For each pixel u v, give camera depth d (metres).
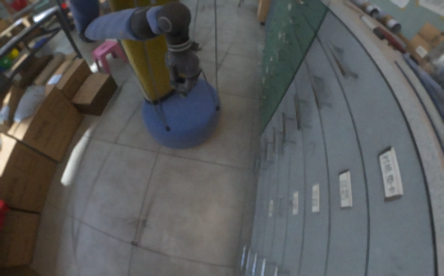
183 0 2.340
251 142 1.092
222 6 2.224
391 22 0.326
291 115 0.573
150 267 0.709
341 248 0.204
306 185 0.387
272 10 1.393
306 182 0.391
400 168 0.134
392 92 0.156
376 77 0.184
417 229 0.088
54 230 0.684
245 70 1.417
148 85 0.806
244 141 1.091
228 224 0.857
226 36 1.692
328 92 0.340
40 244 0.609
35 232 0.620
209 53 1.501
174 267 0.726
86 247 0.691
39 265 0.538
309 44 0.453
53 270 0.557
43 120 0.684
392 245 0.113
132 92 1.217
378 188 0.167
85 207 0.799
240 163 1.021
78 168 0.902
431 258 0.060
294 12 0.591
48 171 0.797
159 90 0.886
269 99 0.949
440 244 0.056
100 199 0.838
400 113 0.140
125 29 0.305
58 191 0.807
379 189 0.164
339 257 0.200
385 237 0.129
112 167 0.936
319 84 0.386
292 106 0.573
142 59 0.654
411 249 0.086
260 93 1.299
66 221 0.733
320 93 0.378
